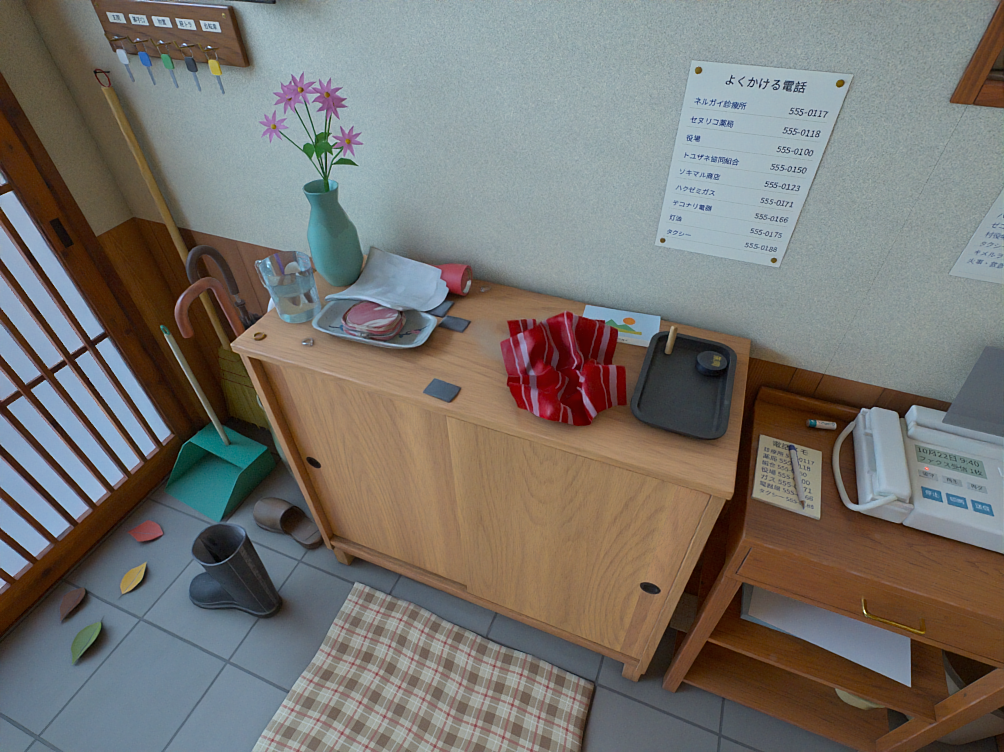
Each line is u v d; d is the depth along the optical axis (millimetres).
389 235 1206
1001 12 634
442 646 1430
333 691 1357
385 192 1135
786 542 862
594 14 792
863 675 1067
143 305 1599
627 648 1261
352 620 1481
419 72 944
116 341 1568
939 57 683
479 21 855
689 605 1402
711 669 1301
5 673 1400
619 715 1320
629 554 1005
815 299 941
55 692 1367
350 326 998
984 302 845
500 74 895
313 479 1342
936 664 1081
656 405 897
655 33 779
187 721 1318
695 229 938
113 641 1455
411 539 1353
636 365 974
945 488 874
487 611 1506
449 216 1114
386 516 1322
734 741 1280
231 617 1499
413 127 1015
